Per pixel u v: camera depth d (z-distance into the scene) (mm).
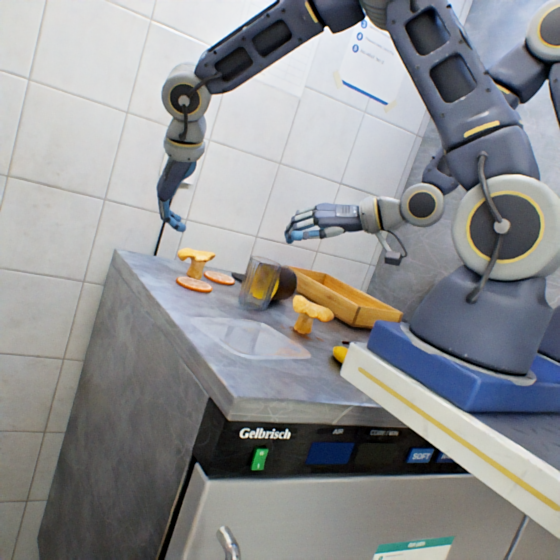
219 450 694
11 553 1410
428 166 888
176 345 851
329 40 1355
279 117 1360
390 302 1546
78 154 1175
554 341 766
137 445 919
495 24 1398
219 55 754
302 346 961
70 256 1237
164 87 777
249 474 731
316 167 1454
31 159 1137
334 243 1561
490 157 597
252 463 719
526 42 843
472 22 1465
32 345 1262
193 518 712
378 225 927
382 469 855
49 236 1202
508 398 582
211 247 1389
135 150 1227
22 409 1300
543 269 570
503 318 571
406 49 649
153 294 987
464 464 531
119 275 1180
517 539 1124
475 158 605
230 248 1415
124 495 930
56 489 1322
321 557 849
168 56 1195
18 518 1387
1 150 1107
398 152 1561
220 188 1349
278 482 755
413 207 891
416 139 1575
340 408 758
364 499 852
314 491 794
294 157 1415
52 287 1241
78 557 1086
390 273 1566
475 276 597
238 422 694
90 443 1149
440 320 602
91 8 1099
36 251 1200
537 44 809
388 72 1460
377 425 804
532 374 630
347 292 1437
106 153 1201
